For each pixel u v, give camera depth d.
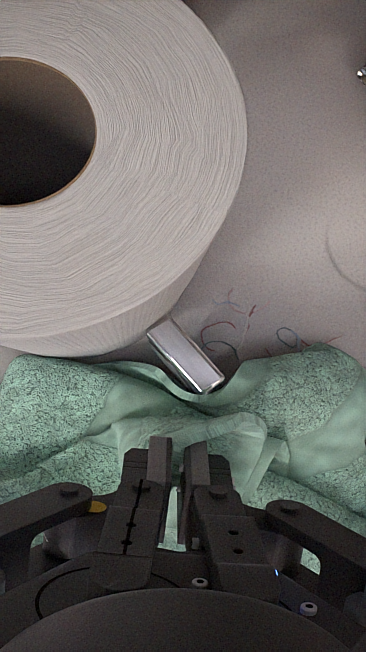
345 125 0.452
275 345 0.442
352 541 0.220
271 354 0.441
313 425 0.386
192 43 0.215
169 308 0.361
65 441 0.397
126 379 0.400
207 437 0.270
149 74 0.213
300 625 0.148
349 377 0.398
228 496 0.239
